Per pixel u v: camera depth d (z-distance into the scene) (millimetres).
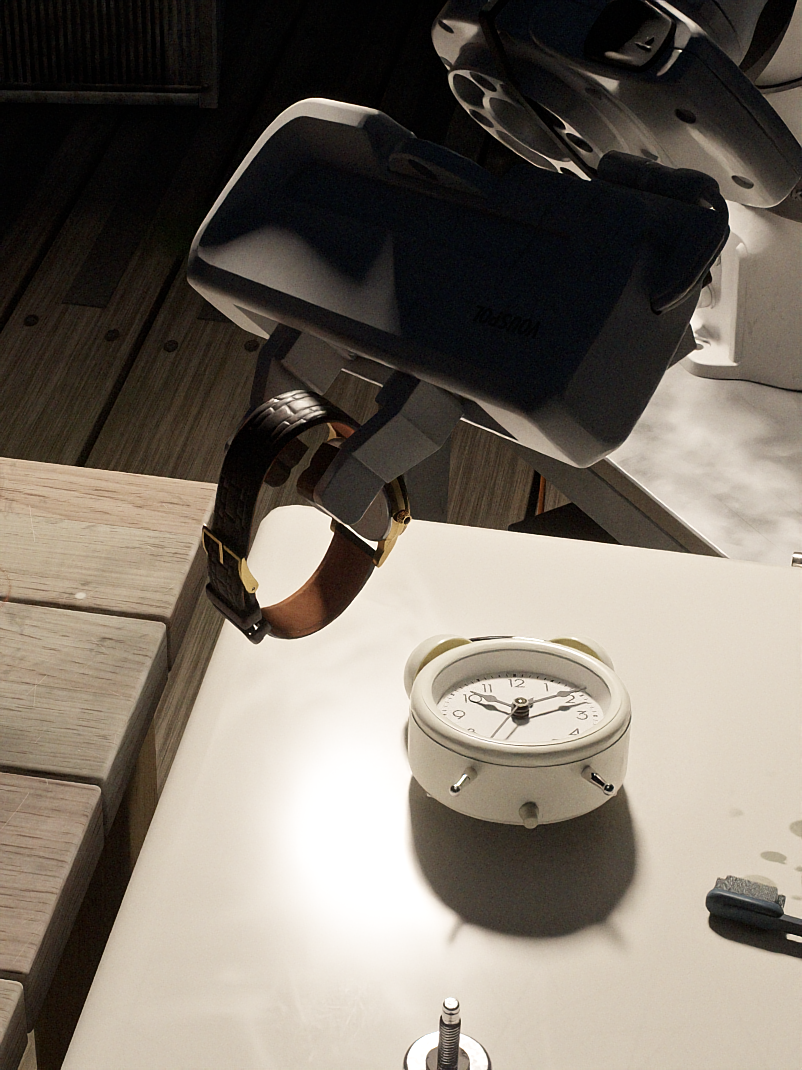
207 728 1003
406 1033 869
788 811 971
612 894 929
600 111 714
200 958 895
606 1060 861
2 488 1136
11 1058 879
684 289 658
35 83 2724
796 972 899
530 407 650
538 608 1074
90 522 1116
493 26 699
